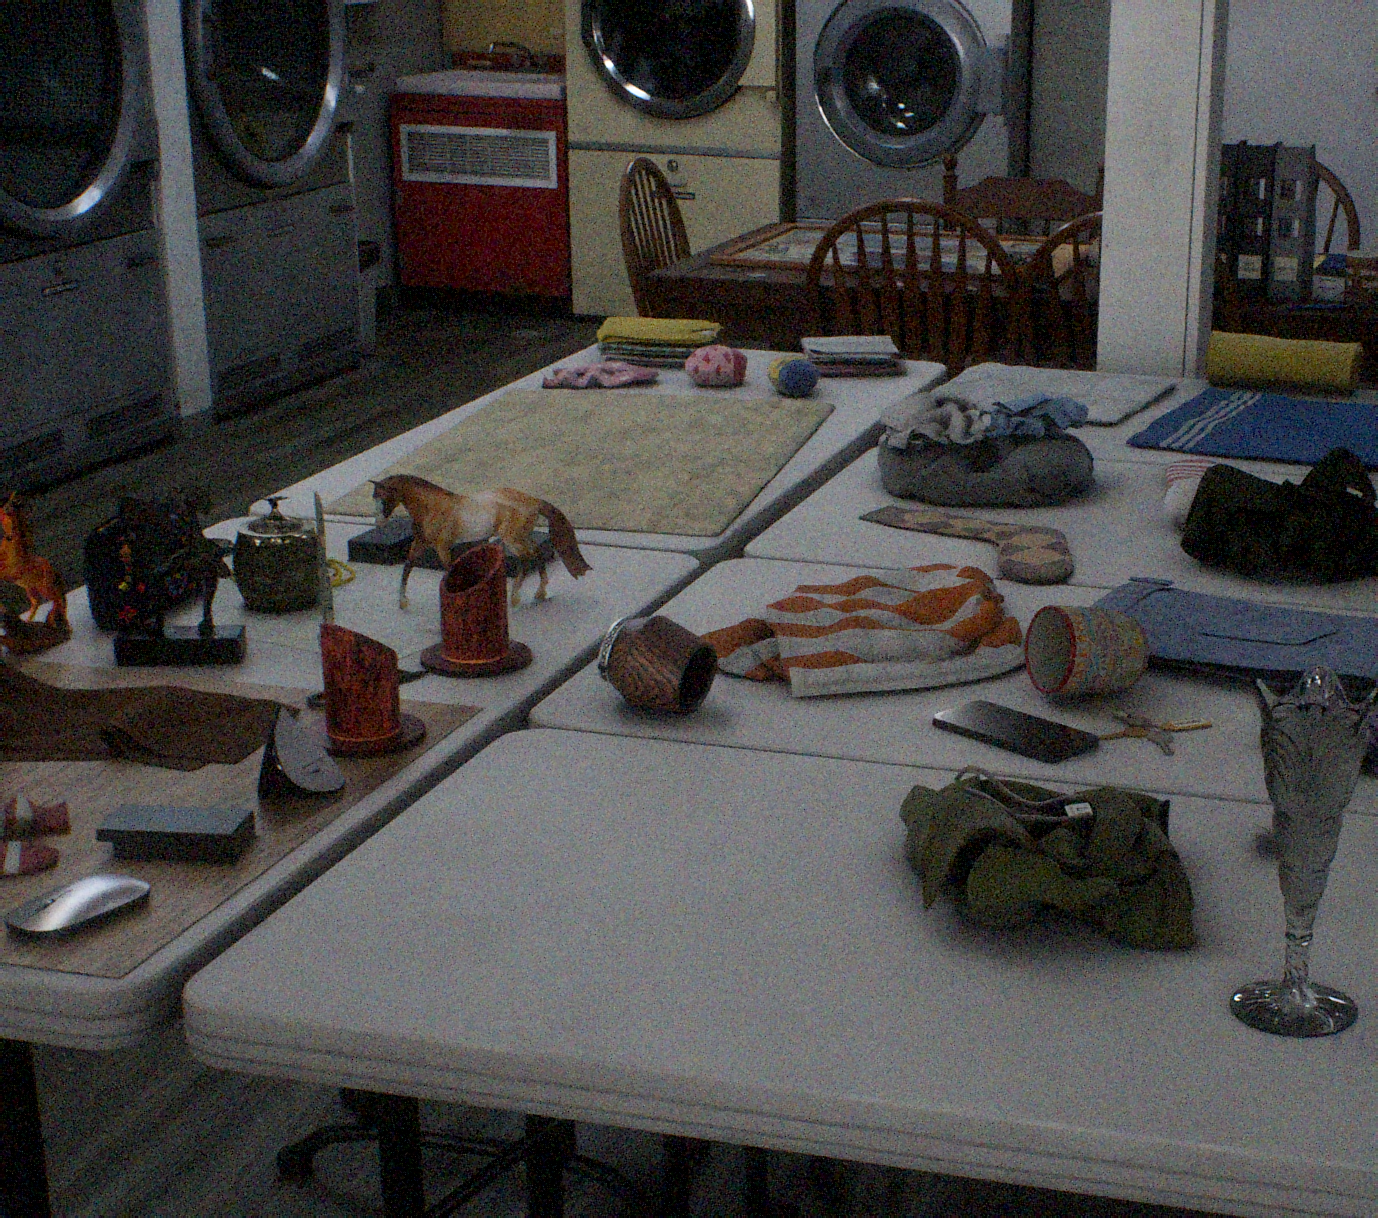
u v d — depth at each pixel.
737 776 2.124
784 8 8.452
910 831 1.931
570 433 3.360
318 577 2.566
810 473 3.209
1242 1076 1.611
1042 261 5.021
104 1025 1.708
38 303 6.288
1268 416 3.563
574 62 8.650
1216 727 2.273
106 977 1.716
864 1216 3.046
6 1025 1.725
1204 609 2.537
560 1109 1.632
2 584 5.599
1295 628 2.480
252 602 2.552
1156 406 3.652
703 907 1.854
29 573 2.387
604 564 2.760
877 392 3.706
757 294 5.256
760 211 8.644
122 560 2.466
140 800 2.036
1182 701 2.343
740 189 8.636
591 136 8.722
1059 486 3.065
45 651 2.415
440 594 2.377
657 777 2.117
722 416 3.476
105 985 1.705
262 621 2.523
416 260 9.039
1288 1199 1.520
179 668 2.373
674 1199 2.568
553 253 8.899
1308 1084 1.602
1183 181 3.853
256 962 1.745
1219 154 3.971
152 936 1.780
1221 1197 1.533
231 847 1.909
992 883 1.772
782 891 1.886
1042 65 8.533
